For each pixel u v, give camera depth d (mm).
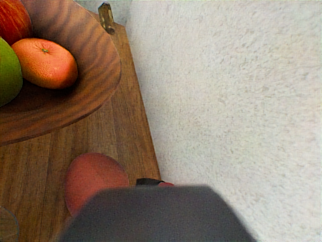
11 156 132
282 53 83
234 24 108
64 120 112
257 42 94
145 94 257
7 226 87
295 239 81
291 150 80
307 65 75
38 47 144
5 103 128
